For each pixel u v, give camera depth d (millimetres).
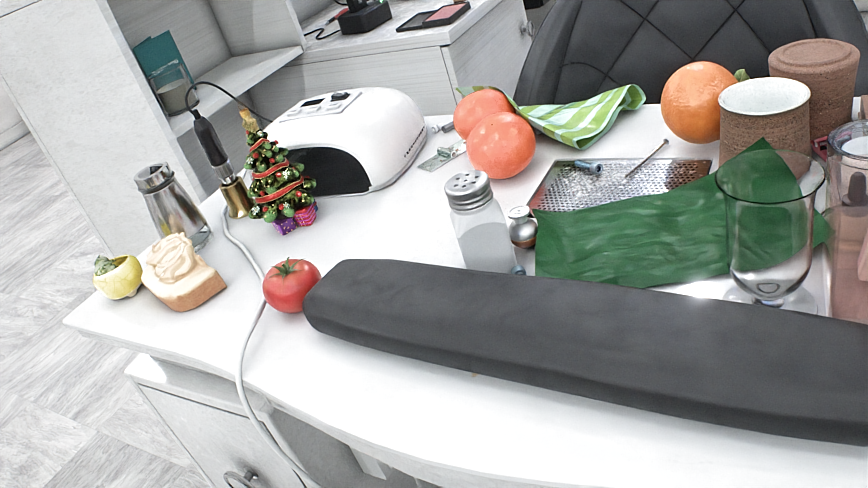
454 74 1397
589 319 439
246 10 1551
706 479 371
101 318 744
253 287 702
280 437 706
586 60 1048
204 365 643
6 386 2151
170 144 1246
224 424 763
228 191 842
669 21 1008
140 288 778
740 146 570
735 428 393
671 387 393
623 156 708
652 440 405
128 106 1203
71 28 1119
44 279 2813
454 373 507
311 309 569
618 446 409
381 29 1513
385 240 704
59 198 3736
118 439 1749
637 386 403
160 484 1561
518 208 606
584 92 1065
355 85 1541
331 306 554
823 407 347
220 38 1636
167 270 703
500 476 420
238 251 783
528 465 417
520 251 616
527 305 469
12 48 1149
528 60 1054
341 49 1494
